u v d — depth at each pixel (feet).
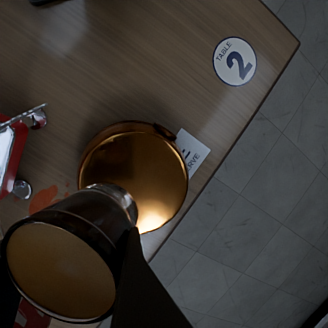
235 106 0.907
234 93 0.891
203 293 4.455
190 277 4.264
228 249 4.229
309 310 5.461
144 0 0.739
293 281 4.914
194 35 0.803
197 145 0.922
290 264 4.709
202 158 0.941
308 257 4.772
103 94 0.809
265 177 3.930
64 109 0.799
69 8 0.704
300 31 3.308
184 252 4.066
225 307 4.713
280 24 0.841
